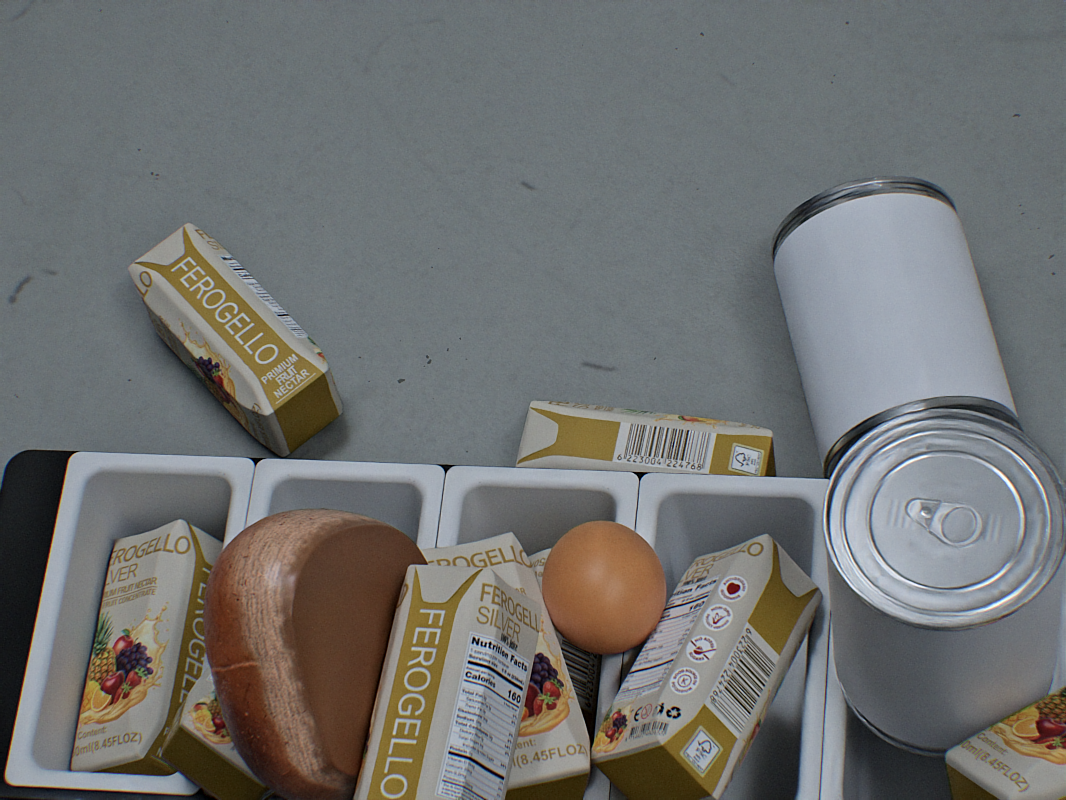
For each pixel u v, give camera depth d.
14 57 1.385
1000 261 1.268
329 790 1.000
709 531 1.142
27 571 1.134
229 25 1.380
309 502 1.157
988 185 1.288
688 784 1.023
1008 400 1.168
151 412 1.279
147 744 1.114
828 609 1.086
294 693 0.984
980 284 1.263
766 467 1.184
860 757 1.127
